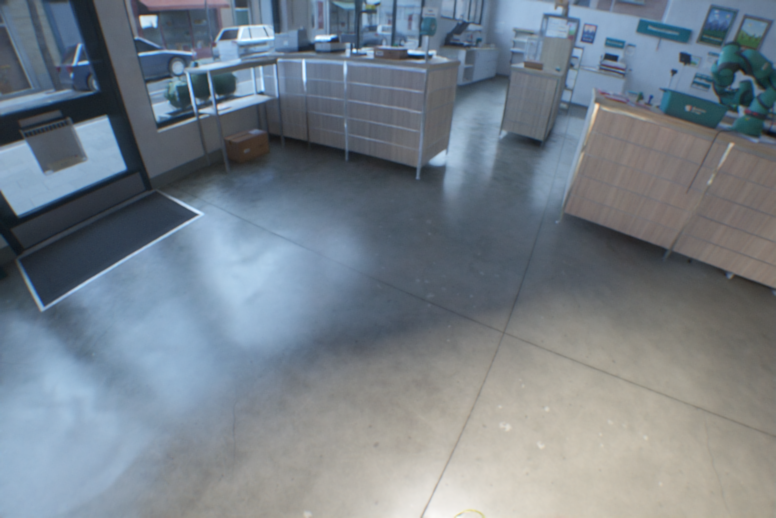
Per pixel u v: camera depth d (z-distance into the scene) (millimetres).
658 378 1261
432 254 1937
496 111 5138
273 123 3232
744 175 1497
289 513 836
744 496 828
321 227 2100
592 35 7401
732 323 1533
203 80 2843
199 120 2589
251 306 1523
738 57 1344
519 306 1626
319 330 1445
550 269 1879
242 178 2646
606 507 858
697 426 1061
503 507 880
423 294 1669
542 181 2920
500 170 3038
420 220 2227
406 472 973
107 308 1402
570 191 2146
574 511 857
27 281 1473
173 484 847
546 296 1692
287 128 3171
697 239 1817
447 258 1914
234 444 990
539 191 2736
